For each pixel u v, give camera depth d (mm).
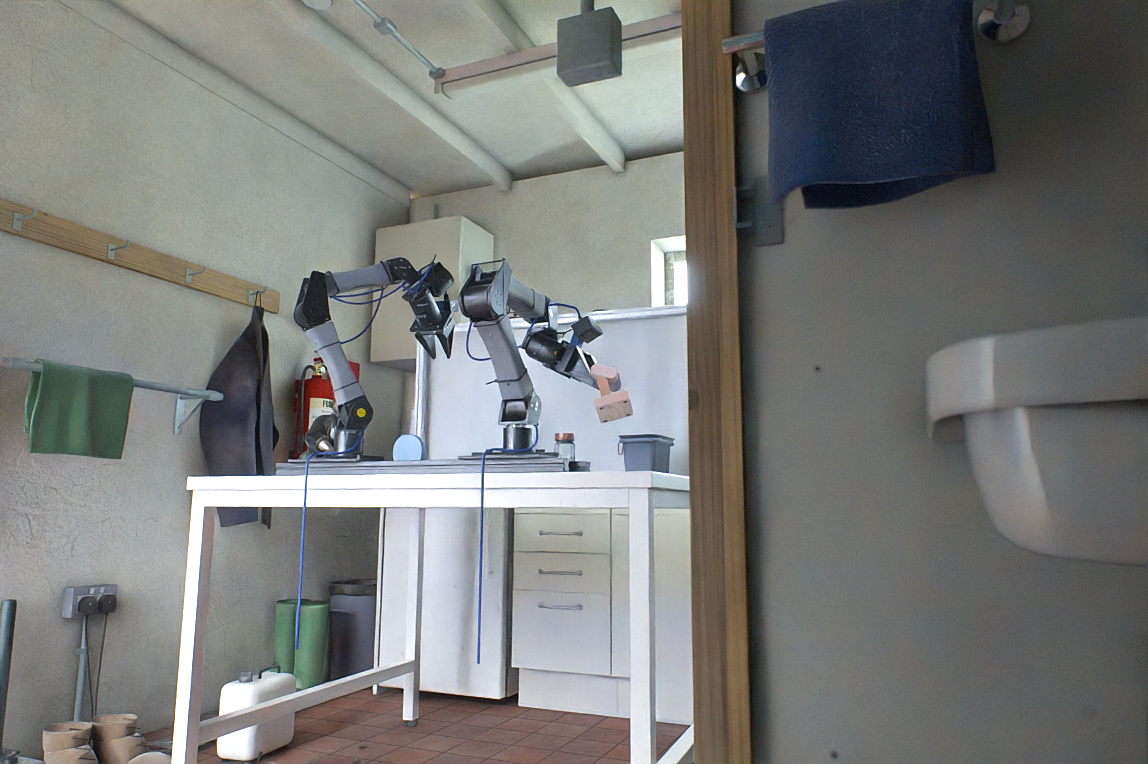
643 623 1516
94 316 2556
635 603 1528
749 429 853
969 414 576
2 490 2270
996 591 741
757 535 833
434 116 3363
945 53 739
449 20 2759
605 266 3717
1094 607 709
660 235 3630
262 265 3232
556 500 1616
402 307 3756
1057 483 509
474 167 3708
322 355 1915
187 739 1862
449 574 3105
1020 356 508
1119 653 697
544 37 2856
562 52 1054
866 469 801
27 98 2399
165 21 2772
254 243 3200
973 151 724
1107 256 745
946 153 726
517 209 3953
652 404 2657
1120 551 494
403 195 4163
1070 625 714
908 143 737
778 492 831
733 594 822
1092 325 486
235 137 3140
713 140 917
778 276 864
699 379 882
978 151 756
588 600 2906
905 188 800
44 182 2432
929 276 804
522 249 3908
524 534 3046
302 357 3413
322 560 3455
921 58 746
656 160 3693
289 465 1870
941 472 773
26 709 2296
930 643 756
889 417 799
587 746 2508
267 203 3277
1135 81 757
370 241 3891
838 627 790
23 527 2317
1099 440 493
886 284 819
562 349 1803
